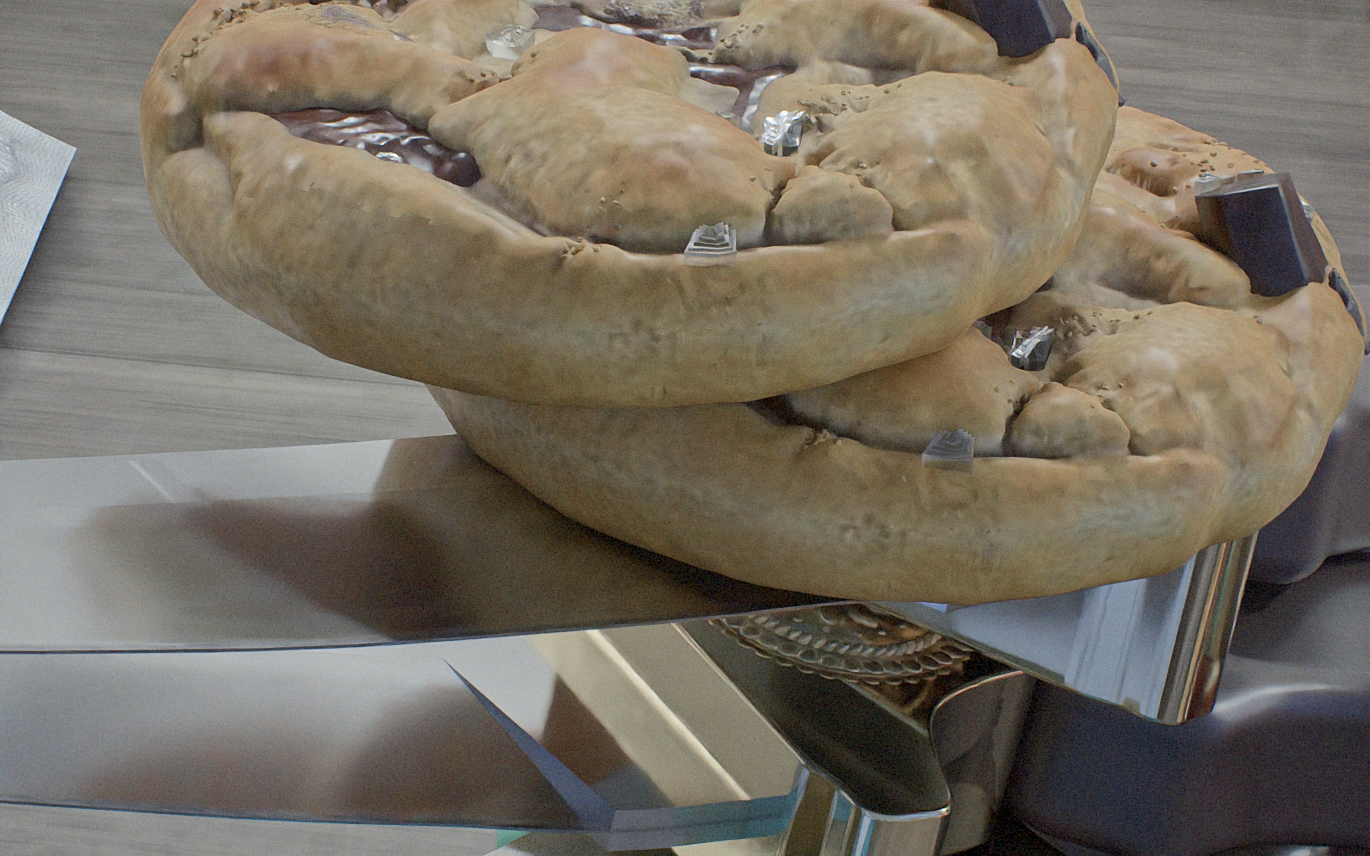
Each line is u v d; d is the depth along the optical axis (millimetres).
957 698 350
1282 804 369
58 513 303
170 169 326
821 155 318
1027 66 332
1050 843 367
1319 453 332
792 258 304
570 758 341
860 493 310
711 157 307
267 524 310
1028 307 334
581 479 319
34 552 296
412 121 321
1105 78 335
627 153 307
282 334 604
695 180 306
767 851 339
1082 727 360
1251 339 328
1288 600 380
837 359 308
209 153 325
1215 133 694
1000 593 315
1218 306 338
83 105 683
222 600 296
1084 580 316
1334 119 702
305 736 337
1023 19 333
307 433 575
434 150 318
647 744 345
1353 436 374
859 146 315
